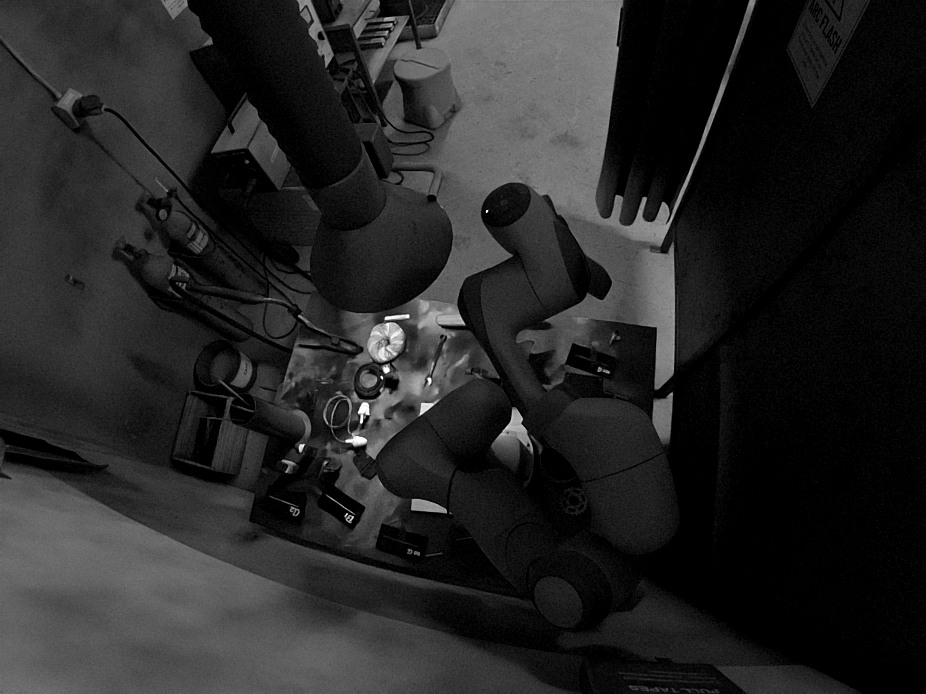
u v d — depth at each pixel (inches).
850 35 20.10
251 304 91.26
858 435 21.09
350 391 45.04
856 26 19.17
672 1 34.10
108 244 55.50
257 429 36.99
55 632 9.66
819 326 27.10
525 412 21.07
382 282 27.14
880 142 18.58
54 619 10.37
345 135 19.77
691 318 60.66
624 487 17.79
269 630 17.63
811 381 27.54
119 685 8.84
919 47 13.95
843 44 21.18
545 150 95.18
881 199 19.71
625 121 51.96
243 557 29.53
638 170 58.82
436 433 26.55
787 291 32.49
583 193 89.73
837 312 24.82
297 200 71.49
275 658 14.89
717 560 38.30
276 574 27.73
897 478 16.92
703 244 57.26
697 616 34.29
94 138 48.09
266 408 37.21
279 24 13.10
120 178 54.92
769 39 33.09
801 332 29.71
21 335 42.54
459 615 28.06
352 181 21.79
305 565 32.84
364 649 18.50
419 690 15.23
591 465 18.72
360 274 26.72
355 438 42.12
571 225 87.29
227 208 82.12
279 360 85.48
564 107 99.69
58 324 48.55
